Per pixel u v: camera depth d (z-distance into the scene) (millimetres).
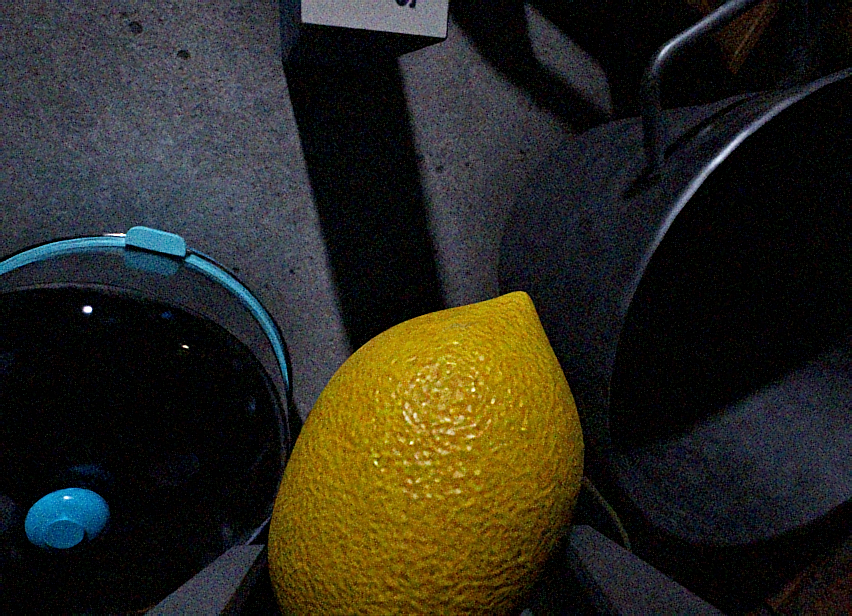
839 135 313
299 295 368
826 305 377
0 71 282
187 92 307
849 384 357
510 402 89
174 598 93
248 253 349
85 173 308
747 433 377
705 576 456
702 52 347
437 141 358
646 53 378
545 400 93
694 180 214
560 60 362
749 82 409
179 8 293
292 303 369
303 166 339
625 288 225
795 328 392
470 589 84
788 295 399
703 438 383
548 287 306
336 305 379
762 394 391
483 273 402
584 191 299
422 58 337
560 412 95
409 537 83
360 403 92
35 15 278
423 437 85
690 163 229
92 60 290
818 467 343
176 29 296
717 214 437
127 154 310
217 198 332
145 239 266
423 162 360
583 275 266
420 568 82
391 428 87
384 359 96
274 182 338
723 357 424
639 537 492
